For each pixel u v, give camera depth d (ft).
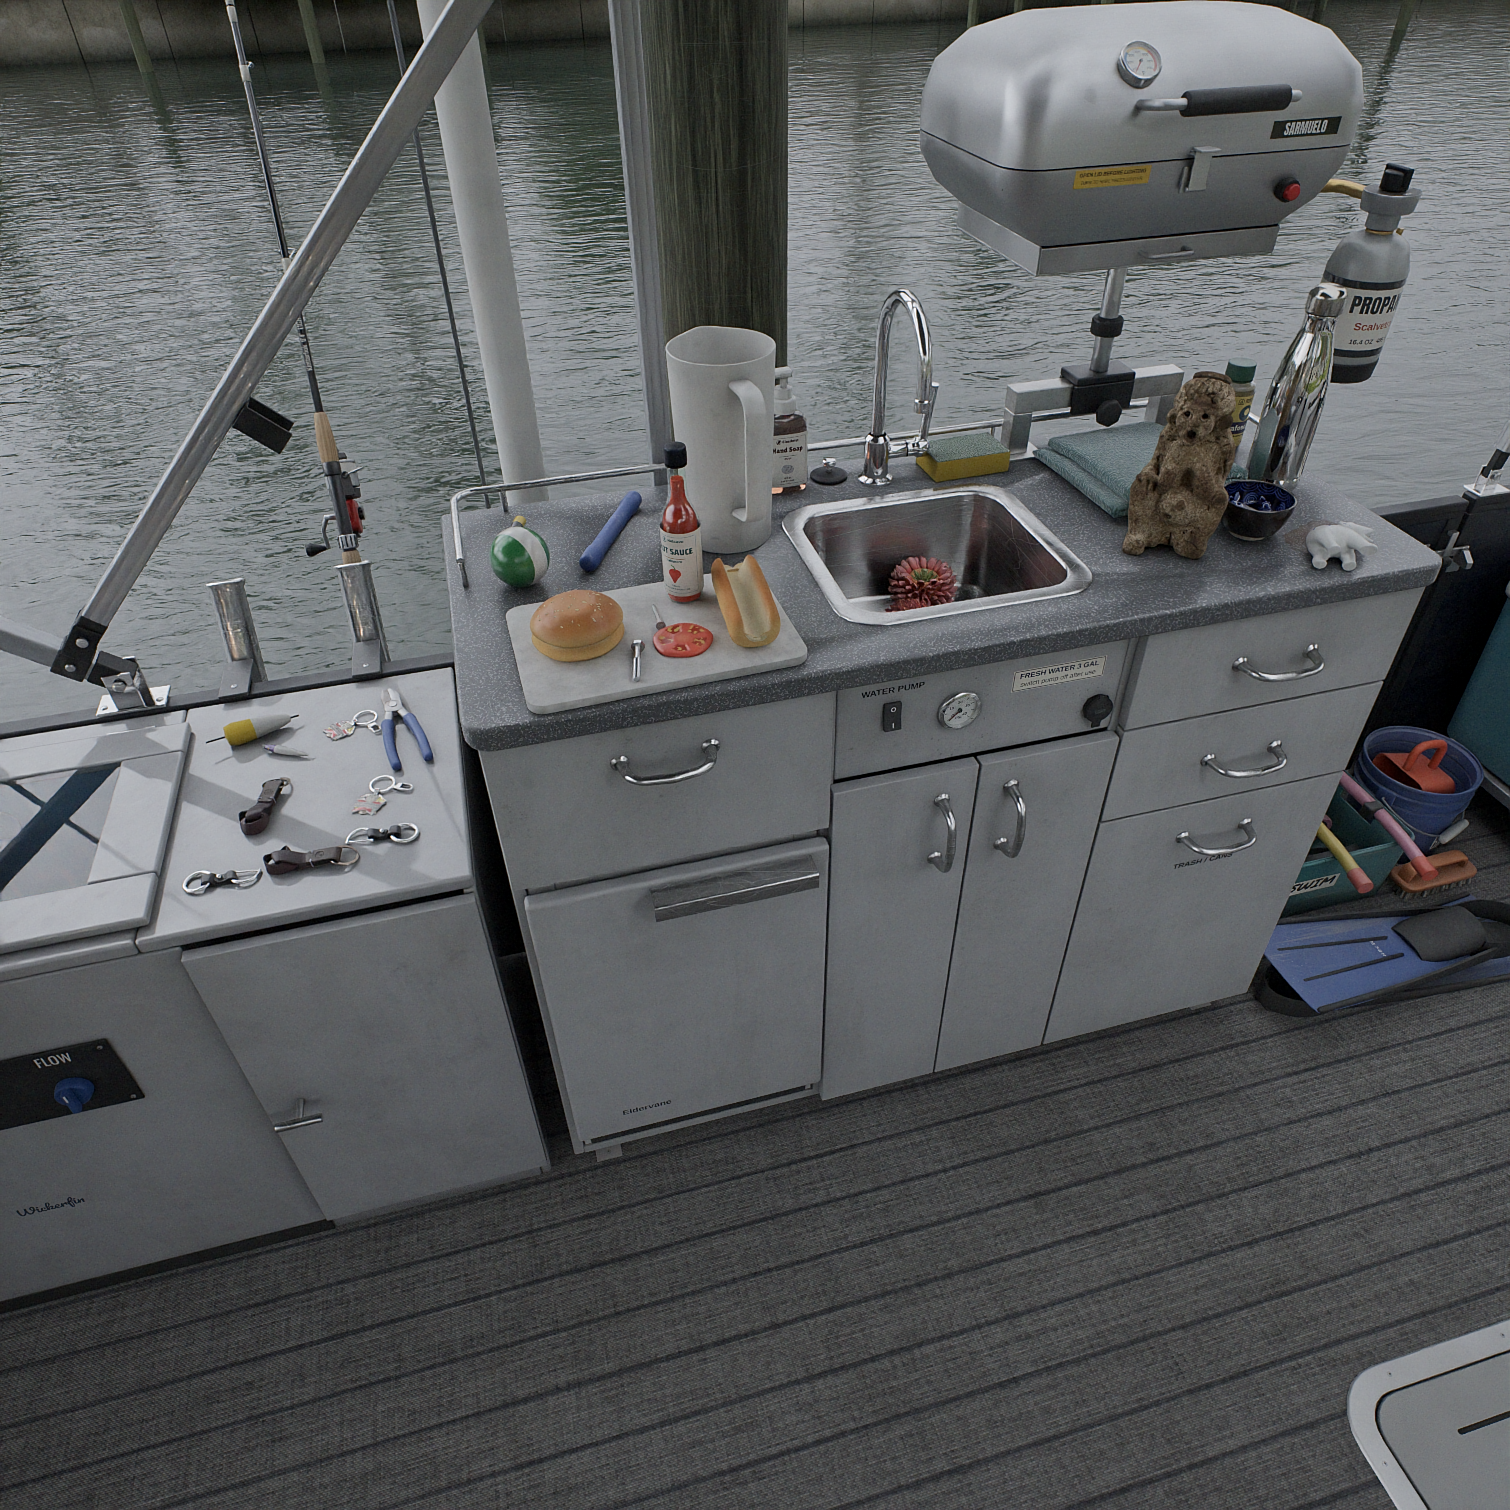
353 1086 4.538
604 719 3.567
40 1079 4.099
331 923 3.989
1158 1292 4.949
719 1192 5.355
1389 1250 5.082
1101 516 4.537
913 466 4.942
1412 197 4.280
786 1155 5.504
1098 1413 4.567
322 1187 4.917
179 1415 4.615
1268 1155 5.464
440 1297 4.981
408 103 3.750
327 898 3.983
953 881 4.669
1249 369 4.779
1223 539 4.368
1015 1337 4.808
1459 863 6.841
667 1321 4.883
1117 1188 5.340
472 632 3.918
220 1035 4.228
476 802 5.003
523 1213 5.287
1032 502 4.646
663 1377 4.702
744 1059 5.014
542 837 3.878
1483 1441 4.454
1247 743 4.620
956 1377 4.684
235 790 4.462
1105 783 4.533
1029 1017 5.531
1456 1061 5.872
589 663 3.690
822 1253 5.112
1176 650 4.151
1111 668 4.201
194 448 4.264
